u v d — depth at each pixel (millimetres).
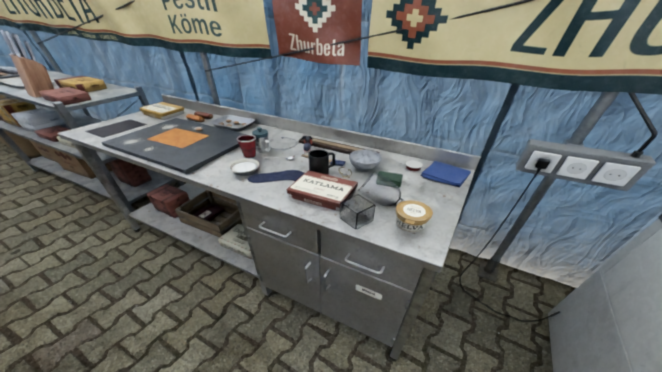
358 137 1372
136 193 2252
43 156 2733
